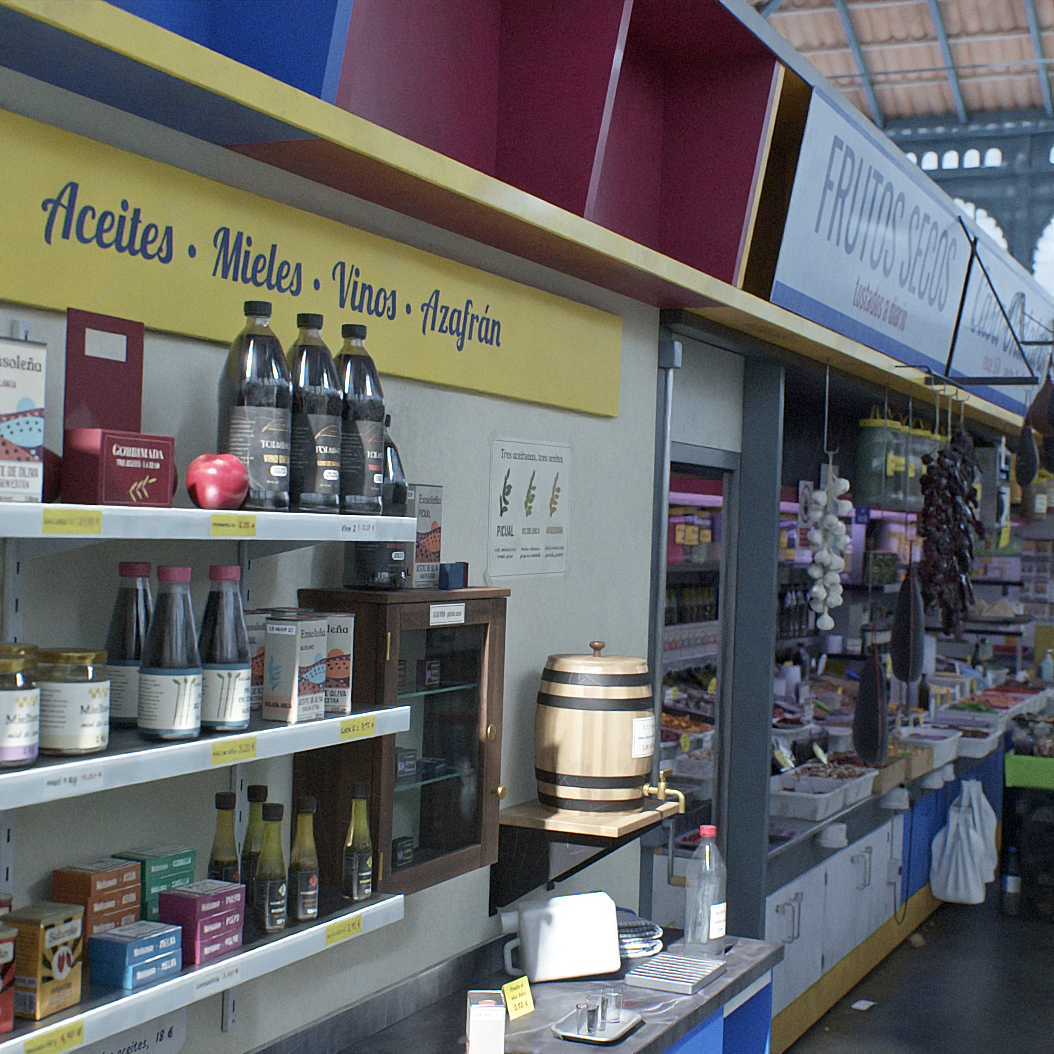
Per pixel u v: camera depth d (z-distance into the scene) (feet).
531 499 12.253
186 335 8.421
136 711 7.703
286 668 8.161
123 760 6.846
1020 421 27.627
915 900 26.374
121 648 7.705
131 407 7.386
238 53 8.494
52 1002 6.669
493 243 11.419
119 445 7.017
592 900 11.681
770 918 19.042
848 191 16.351
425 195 9.812
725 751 18.101
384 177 9.335
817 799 20.414
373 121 10.049
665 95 14.373
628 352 13.881
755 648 17.853
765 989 12.928
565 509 12.811
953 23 75.718
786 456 23.675
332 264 9.573
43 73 7.351
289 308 9.191
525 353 11.922
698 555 23.286
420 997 10.837
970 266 23.843
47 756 6.776
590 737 11.696
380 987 10.484
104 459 6.925
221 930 7.663
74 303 7.611
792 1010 20.206
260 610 8.900
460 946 11.461
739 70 14.108
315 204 9.528
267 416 7.922
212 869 8.360
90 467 6.914
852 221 16.681
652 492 14.483
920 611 20.643
